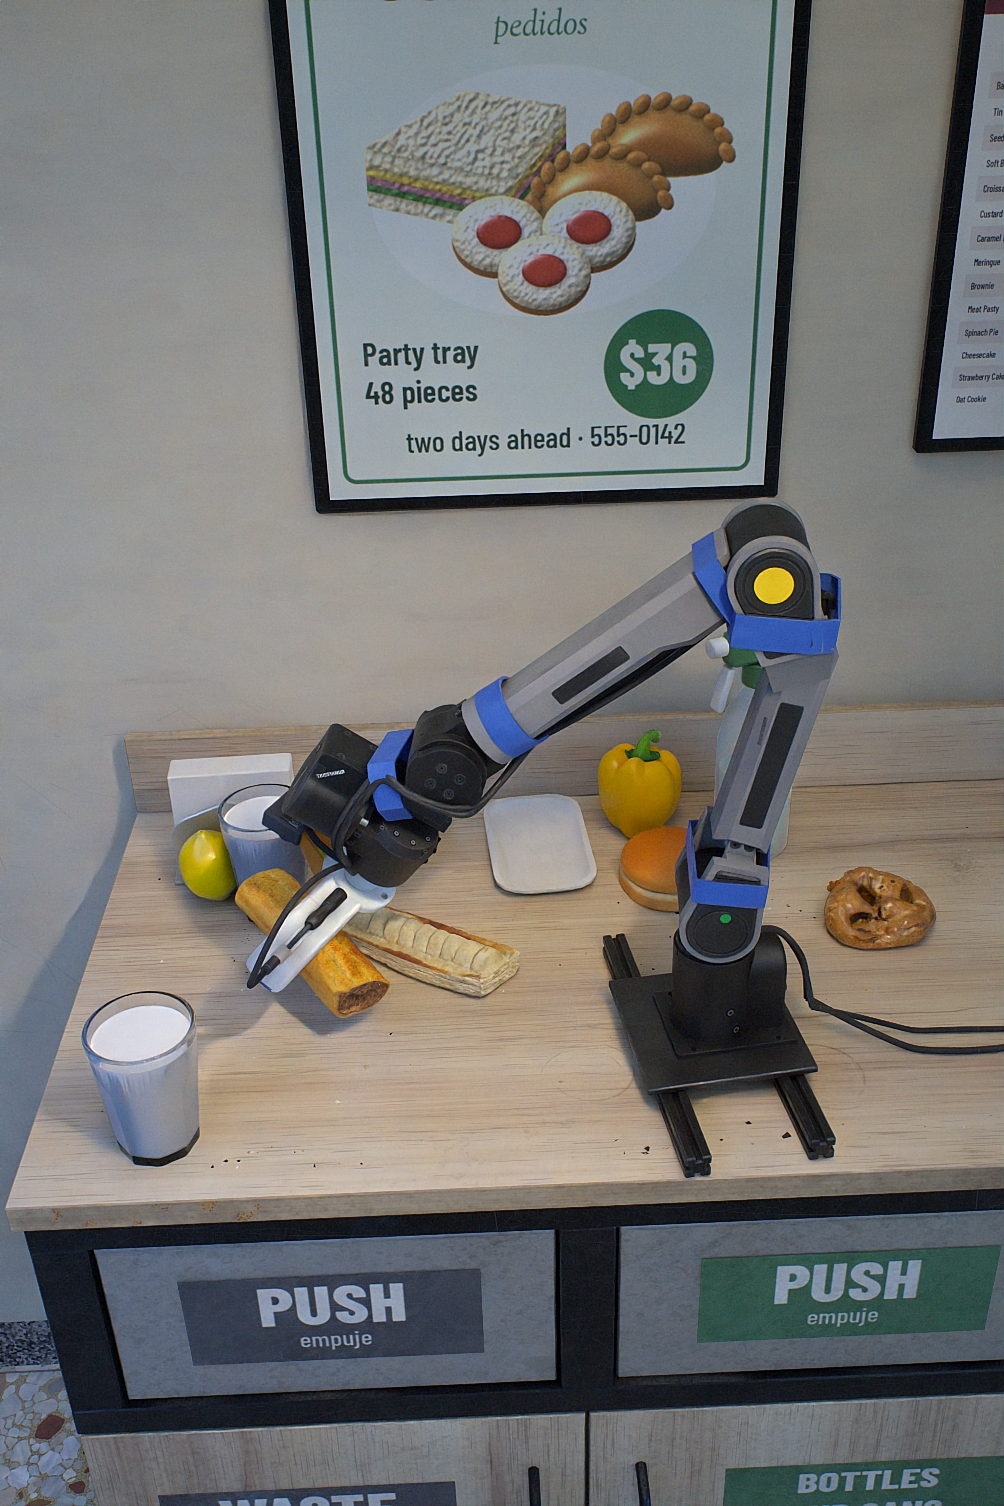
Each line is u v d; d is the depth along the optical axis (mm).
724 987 1169
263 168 1304
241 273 1348
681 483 1446
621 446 1425
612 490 1447
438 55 1250
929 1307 1226
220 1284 1184
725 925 1126
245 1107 1192
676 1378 1261
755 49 1256
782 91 1273
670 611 1018
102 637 1523
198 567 1488
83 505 1452
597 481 1442
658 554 1498
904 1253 1193
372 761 1095
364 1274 1183
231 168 1303
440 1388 1258
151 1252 1164
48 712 1564
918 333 1396
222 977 1336
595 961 1343
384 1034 1264
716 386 1399
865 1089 1193
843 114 1298
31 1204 1109
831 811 1549
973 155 1304
